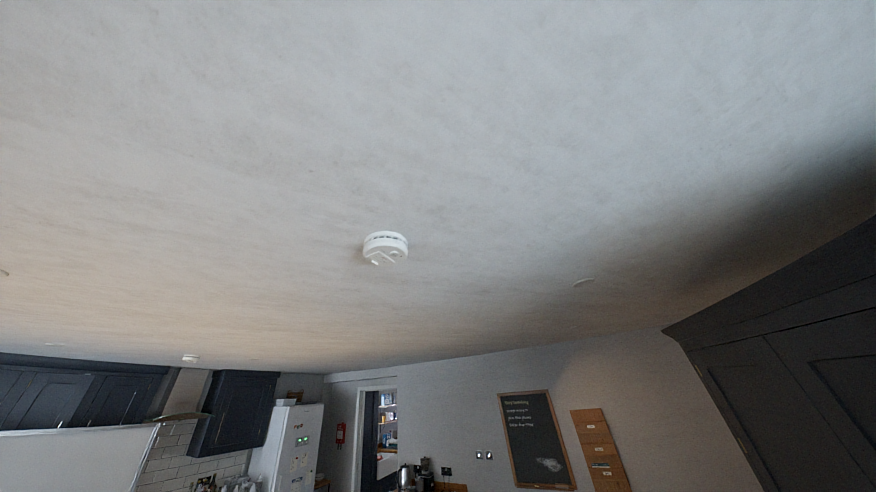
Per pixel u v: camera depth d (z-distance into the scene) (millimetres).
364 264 678
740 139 379
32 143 299
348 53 254
